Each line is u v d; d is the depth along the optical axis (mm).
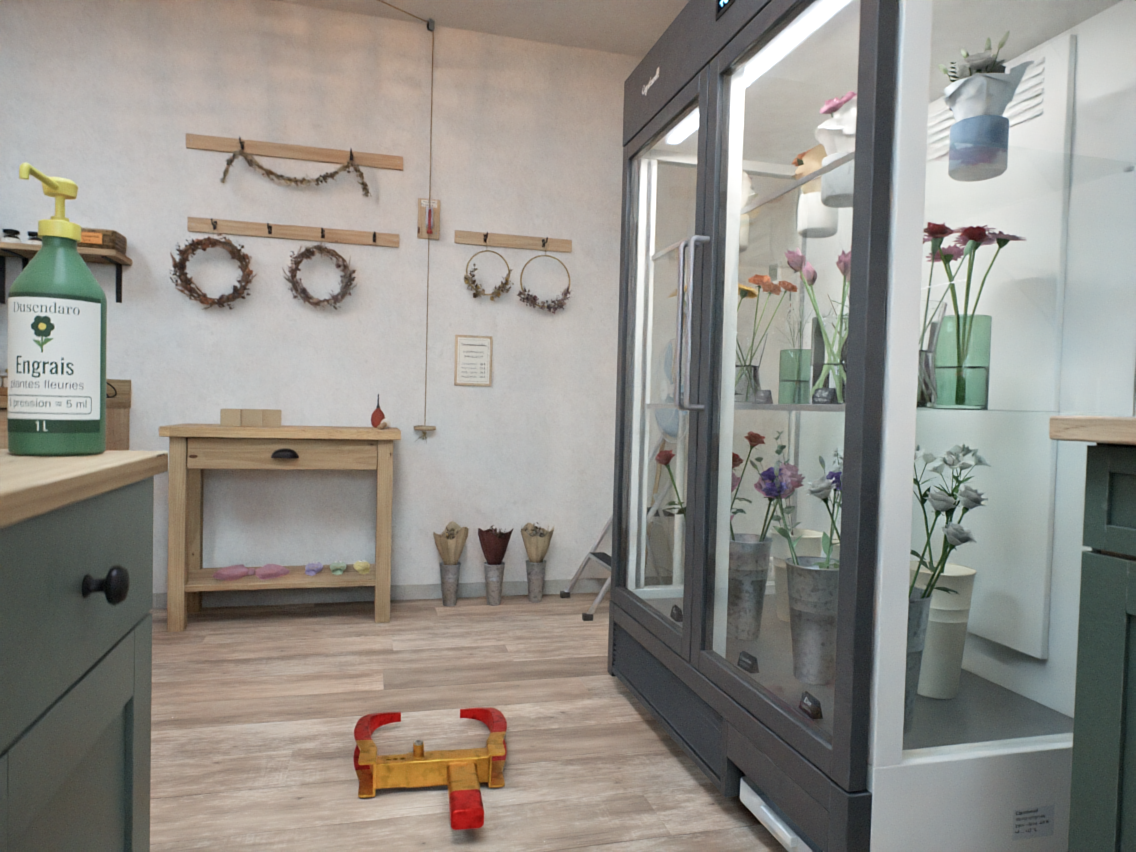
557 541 3760
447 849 1579
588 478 3789
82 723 669
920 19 1245
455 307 3591
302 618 3223
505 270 3645
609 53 3737
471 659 2761
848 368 1286
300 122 3387
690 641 1894
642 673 2226
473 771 1777
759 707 1554
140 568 832
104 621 720
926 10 1247
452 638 3003
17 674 541
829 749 1319
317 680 2513
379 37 3460
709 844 1623
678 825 1694
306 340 3427
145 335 3260
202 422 3330
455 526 3569
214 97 3295
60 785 623
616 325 3797
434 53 3524
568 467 3760
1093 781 1063
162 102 3244
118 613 760
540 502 3731
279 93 3361
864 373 1246
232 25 3303
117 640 759
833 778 1306
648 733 2171
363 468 3157
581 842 1618
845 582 1283
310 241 3416
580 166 3721
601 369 3786
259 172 3352
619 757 2017
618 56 3750
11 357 758
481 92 3586
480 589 3663
